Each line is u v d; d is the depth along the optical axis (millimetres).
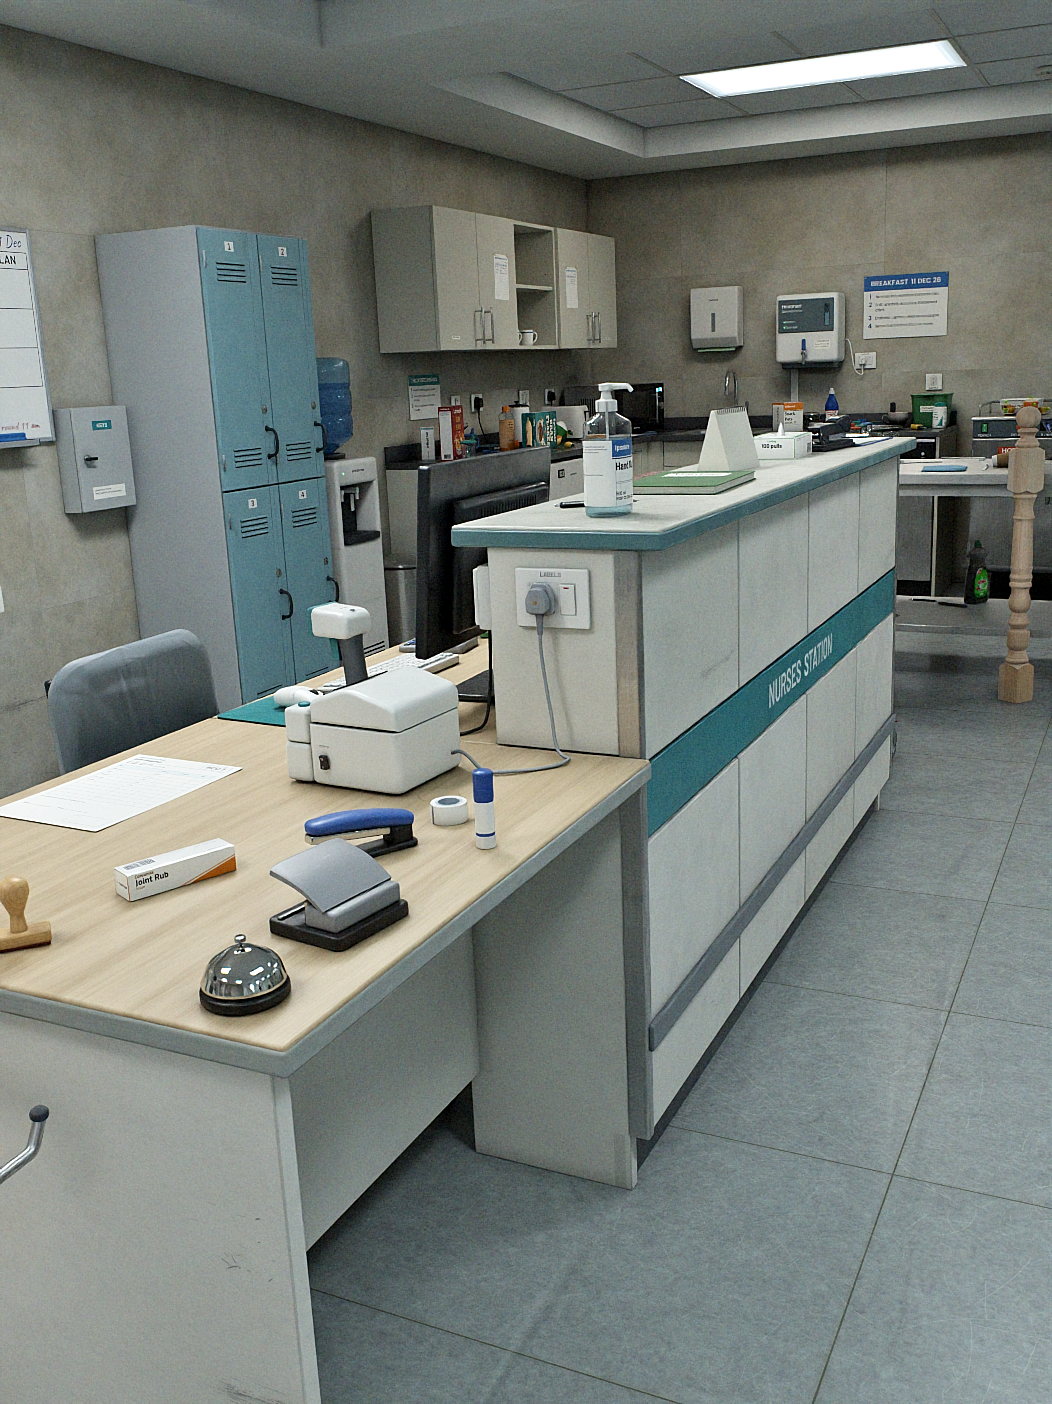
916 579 7105
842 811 3267
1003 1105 2334
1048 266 6997
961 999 2722
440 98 5405
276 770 1956
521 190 7207
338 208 5673
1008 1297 1859
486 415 7022
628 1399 1705
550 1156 2193
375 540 5444
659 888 2064
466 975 2142
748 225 7616
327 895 1349
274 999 1215
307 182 5461
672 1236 2022
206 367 4343
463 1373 1762
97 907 1470
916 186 7181
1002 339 7180
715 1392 1711
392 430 6190
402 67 4827
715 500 2178
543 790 1812
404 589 5793
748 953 2566
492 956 2146
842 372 7587
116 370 4507
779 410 7345
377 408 6060
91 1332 1374
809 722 2889
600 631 1922
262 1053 1155
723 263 7729
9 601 4201
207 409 4382
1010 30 5268
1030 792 3970
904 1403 1679
